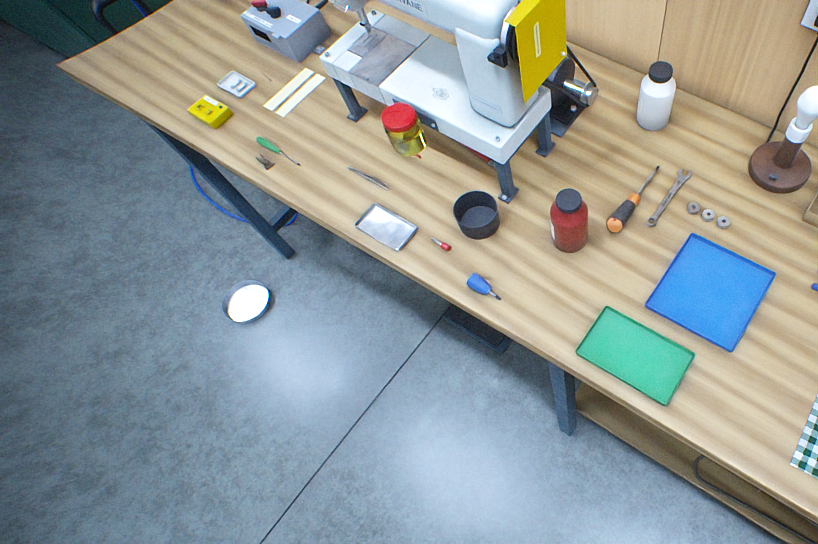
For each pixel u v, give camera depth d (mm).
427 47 1135
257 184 1231
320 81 1337
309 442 1881
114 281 2164
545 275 1102
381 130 1268
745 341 1031
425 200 1185
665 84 1142
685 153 1217
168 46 1397
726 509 1756
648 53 1267
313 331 2051
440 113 1060
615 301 1073
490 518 1764
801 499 915
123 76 1355
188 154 1613
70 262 2203
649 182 1188
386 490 1809
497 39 862
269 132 1276
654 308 1062
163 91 1337
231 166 1238
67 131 2473
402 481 1819
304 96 1318
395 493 1804
